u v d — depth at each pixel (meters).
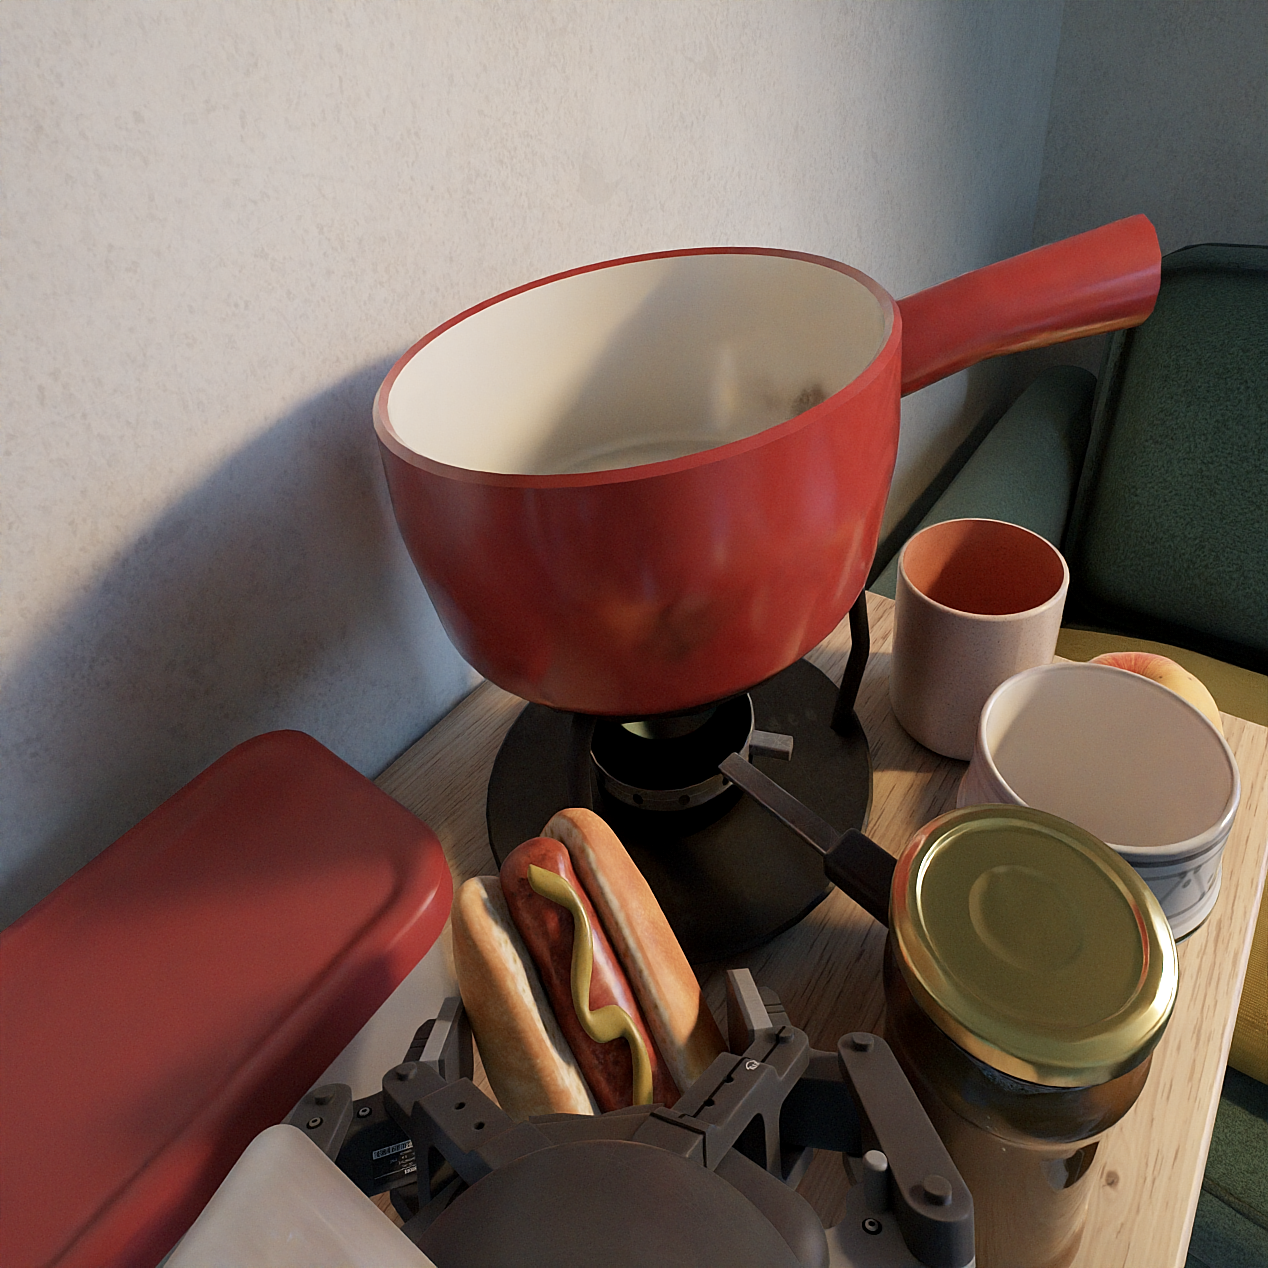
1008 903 0.210
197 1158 0.234
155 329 0.331
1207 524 0.885
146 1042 0.268
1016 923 0.205
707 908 0.362
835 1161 0.288
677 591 0.243
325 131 0.364
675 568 0.240
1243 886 0.339
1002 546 0.416
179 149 0.322
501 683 0.294
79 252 0.305
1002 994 0.192
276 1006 0.270
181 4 0.310
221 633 0.386
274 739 0.367
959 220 0.981
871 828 0.390
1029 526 0.931
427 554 0.276
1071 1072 0.180
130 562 0.347
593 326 0.405
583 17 0.461
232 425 0.366
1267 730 0.396
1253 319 0.814
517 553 0.246
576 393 0.417
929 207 0.902
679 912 0.362
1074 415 1.050
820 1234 0.136
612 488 0.228
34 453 0.310
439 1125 0.159
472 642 0.290
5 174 0.282
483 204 0.440
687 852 0.386
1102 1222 0.263
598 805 0.416
